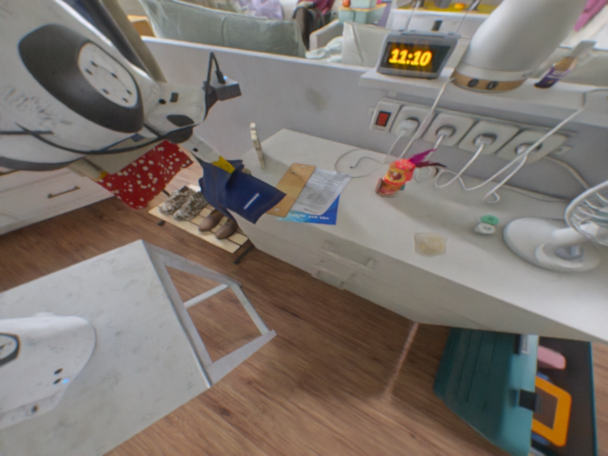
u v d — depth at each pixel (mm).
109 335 326
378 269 525
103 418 267
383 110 495
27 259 1193
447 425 753
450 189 519
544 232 398
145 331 328
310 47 2164
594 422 631
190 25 628
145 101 250
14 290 372
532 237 400
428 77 371
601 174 431
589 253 378
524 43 275
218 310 1007
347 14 2000
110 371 297
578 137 397
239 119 801
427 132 493
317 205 492
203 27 616
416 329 944
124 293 366
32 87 150
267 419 770
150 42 670
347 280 657
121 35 310
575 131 391
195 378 291
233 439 739
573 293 360
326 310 1000
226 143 999
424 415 770
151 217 1370
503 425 398
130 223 1342
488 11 1785
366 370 855
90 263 403
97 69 174
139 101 205
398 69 376
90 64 170
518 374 443
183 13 614
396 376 842
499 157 469
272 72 568
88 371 298
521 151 418
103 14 285
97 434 258
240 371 859
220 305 1022
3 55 142
